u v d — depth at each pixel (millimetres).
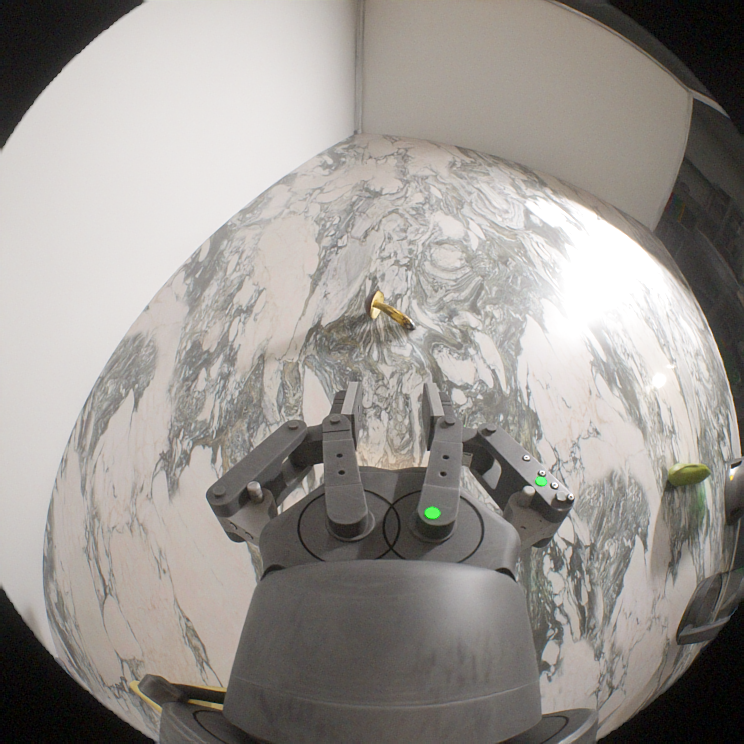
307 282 401
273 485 111
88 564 161
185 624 161
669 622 102
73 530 179
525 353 347
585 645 143
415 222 498
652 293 464
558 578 201
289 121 535
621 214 734
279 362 329
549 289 419
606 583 185
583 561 207
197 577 195
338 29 423
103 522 201
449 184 617
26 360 158
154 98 187
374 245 452
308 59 434
